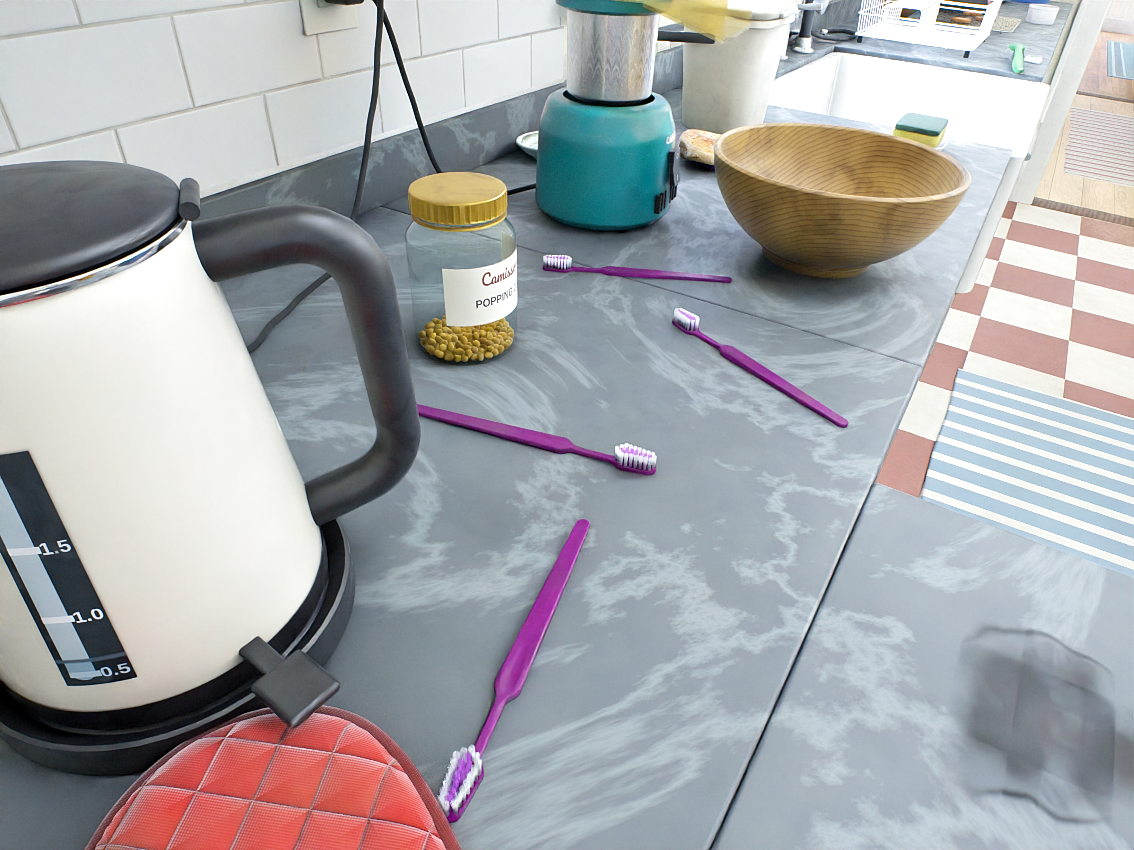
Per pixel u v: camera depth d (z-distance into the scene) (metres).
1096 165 4.326
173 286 0.252
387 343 0.324
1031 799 0.313
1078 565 0.427
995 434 2.067
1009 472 1.931
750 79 1.082
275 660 0.311
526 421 0.522
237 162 0.682
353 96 0.771
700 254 0.768
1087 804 0.312
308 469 0.472
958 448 2.007
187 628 0.292
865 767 0.323
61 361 0.226
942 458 1.969
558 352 0.599
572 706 0.343
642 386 0.563
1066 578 0.418
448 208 0.501
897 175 0.784
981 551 0.434
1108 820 0.306
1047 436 2.068
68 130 0.548
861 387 0.574
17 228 0.223
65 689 0.287
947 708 0.348
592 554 0.422
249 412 0.300
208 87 0.632
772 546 0.432
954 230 0.855
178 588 0.283
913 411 2.154
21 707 0.316
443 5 0.834
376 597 0.391
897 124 1.071
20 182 0.252
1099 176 4.146
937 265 0.771
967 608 0.399
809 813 0.306
